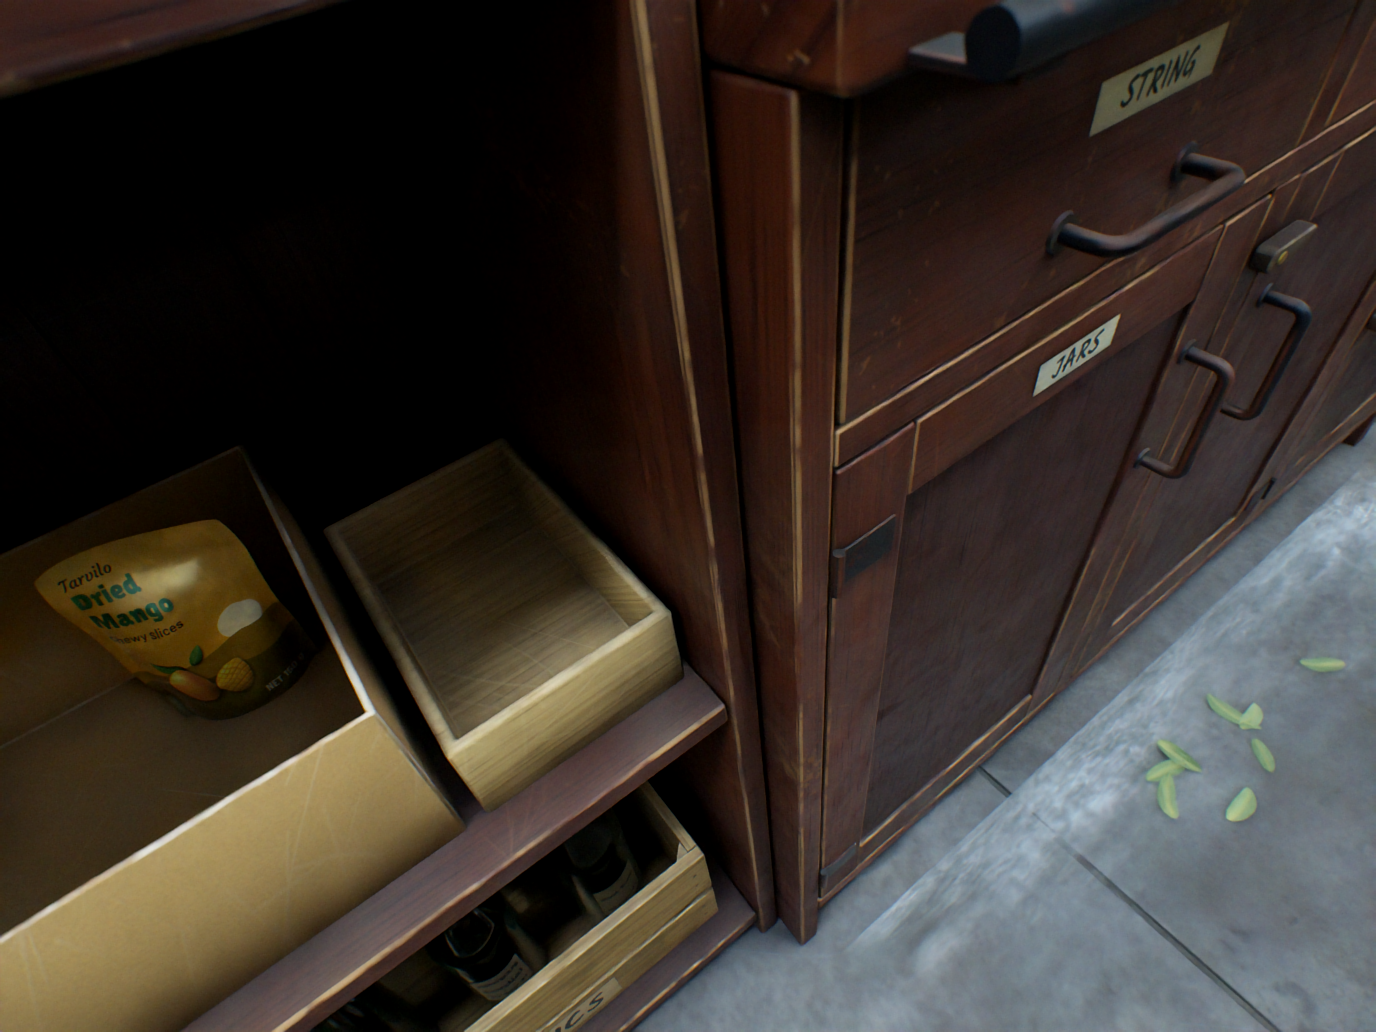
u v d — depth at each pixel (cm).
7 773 52.1
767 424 32.4
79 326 46.8
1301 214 51.5
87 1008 35.1
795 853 65.1
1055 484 53.2
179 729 52.9
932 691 62.4
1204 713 95.8
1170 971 77.6
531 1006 63.6
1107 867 85.0
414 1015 69.5
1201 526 89.5
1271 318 61.8
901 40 19.9
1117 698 98.6
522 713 42.6
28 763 52.5
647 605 46.6
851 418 32.9
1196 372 56.6
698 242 27.2
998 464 45.6
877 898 85.7
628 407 37.5
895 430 36.0
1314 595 105.4
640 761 47.3
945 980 79.5
